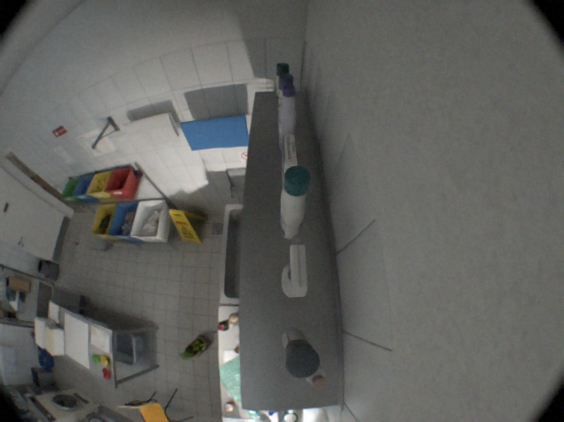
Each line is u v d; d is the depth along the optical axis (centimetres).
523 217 5.6
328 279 48.8
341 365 36.0
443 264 13.5
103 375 84.1
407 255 19.6
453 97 10.3
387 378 18.3
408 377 14.4
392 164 22.4
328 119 50.3
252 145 69.7
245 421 84.9
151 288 208.8
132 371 152.6
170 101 99.8
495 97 6.1
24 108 47.4
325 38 41.6
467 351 8.1
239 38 70.4
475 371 6.4
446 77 10.2
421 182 16.9
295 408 32.9
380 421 15.6
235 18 59.9
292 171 35.1
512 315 5.2
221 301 127.6
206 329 191.6
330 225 52.5
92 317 162.2
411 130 17.4
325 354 39.9
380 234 26.5
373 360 23.4
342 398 31.5
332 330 42.8
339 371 36.6
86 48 45.7
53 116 72.5
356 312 33.2
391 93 19.7
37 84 41.6
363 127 29.8
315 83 61.3
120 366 152.2
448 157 12.6
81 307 155.9
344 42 30.1
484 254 8.9
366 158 30.1
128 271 216.2
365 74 25.3
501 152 6.9
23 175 123.2
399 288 20.5
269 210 57.7
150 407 106.7
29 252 135.9
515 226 6.2
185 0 45.7
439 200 14.3
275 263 50.8
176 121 115.7
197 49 72.3
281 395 34.8
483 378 5.3
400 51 15.2
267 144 69.9
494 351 5.6
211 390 156.3
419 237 17.5
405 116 18.0
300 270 28.4
